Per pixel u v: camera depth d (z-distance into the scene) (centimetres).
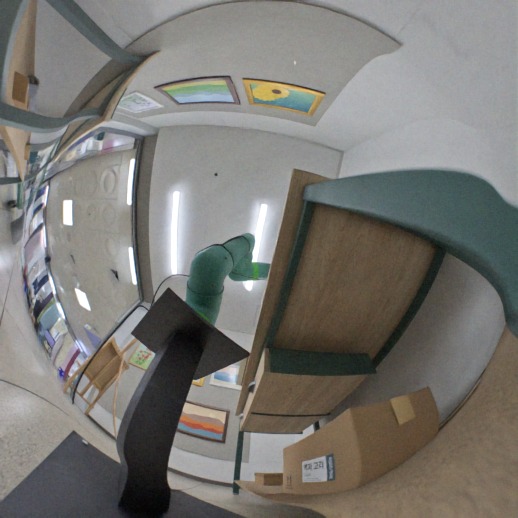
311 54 34.4
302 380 55.1
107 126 92.9
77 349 394.9
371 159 114.6
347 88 57.8
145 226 219.8
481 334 20.0
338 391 59.9
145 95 68.5
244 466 92.4
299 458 22.0
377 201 12.0
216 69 54.9
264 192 199.2
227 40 23.6
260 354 69.9
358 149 137.3
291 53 36.8
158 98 82.0
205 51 32.4
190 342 44.0
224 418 144.7
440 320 46.0
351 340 66.2
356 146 141.4
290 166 186.0
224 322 278.6
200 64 46.4
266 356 58.1
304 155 180.0
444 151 40.9
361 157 131.6
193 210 208.6
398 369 60.1
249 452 111.3
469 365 19.9
